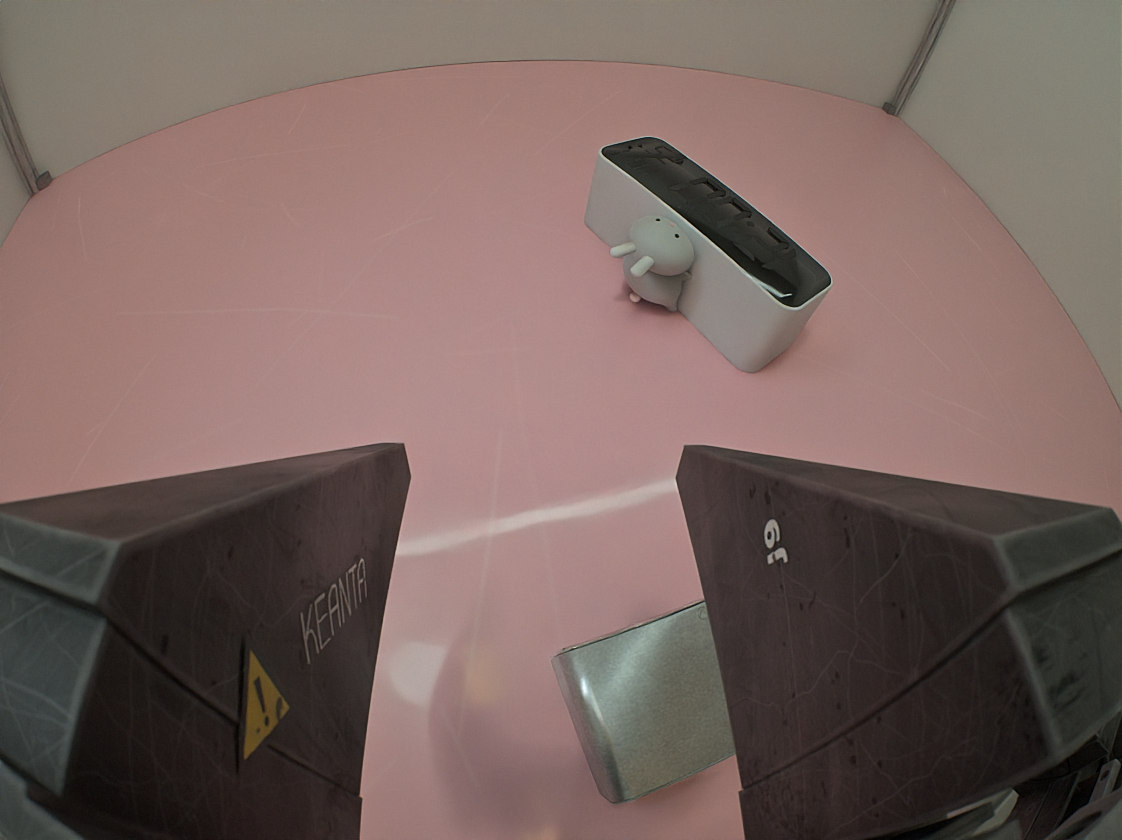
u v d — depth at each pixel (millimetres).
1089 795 82
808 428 322
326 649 63
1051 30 329
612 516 276
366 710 76
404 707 213
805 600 59
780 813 54
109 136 396
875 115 688
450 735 210
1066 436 373
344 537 74
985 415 360
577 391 312
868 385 350
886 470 314
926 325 402
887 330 386
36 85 267
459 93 488
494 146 435
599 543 268
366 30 451
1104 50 253
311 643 58
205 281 321
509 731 215
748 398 327
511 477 280
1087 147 374
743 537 81
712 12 532
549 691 227
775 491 70
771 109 583
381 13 438
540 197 401
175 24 330
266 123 437
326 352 304
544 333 331
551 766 208
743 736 71
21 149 309
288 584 53
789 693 59
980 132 567
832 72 645
